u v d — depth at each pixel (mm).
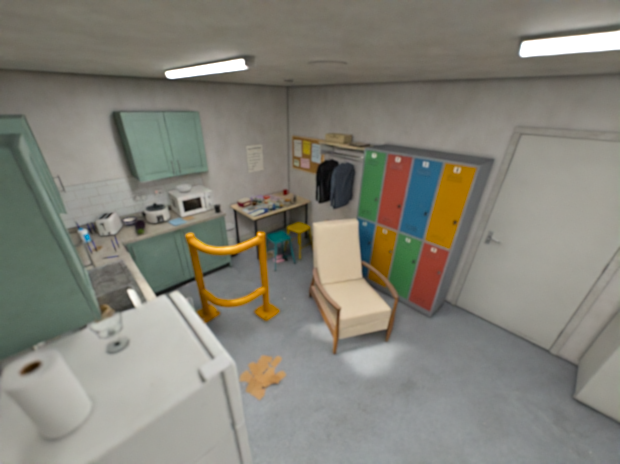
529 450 1905
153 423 751
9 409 764
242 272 3812
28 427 723
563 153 2150
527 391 2296
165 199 3470
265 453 1866
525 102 2217
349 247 3002
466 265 2990
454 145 2708
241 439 1119
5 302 871
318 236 2898
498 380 2383
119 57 1478
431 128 2816
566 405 2194
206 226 3408
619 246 2085
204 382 845
